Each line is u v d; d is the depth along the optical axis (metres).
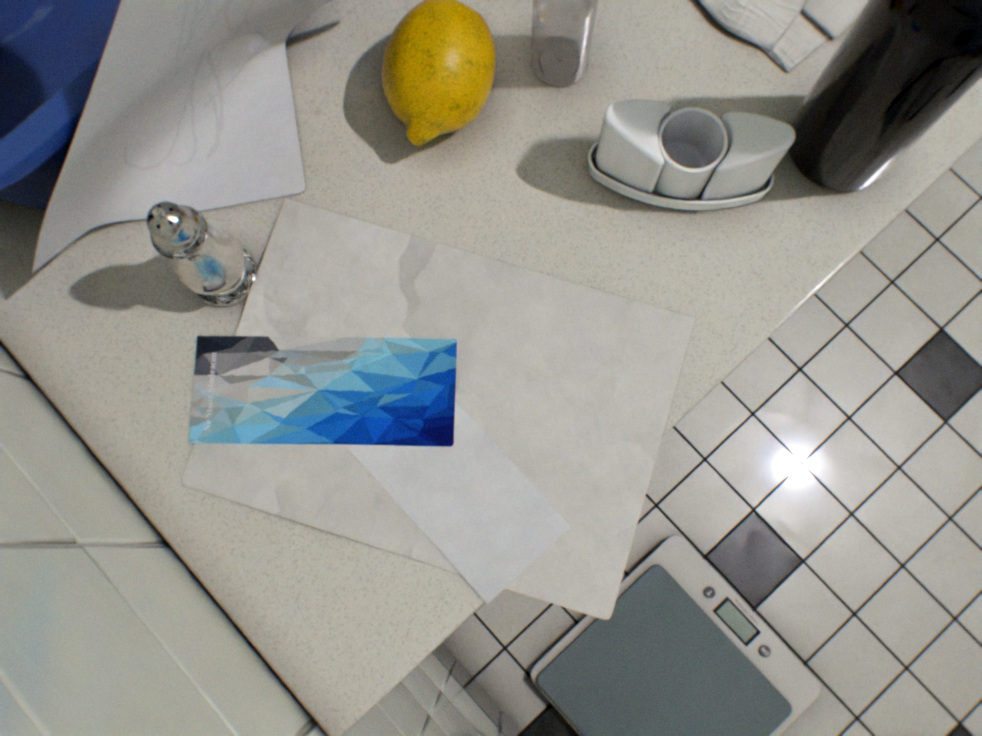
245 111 0.674
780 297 0.643
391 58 0.620
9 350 0.649
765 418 1.428
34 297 0.655
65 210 0.591
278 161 0.669
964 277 1.463
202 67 0.610
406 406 0.633
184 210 0.545
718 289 0.645
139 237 0.662
